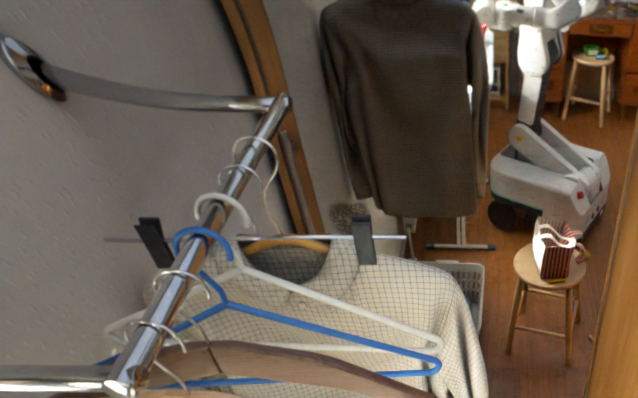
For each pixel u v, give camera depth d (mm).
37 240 605
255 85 1056
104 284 680
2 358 569
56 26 678
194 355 504
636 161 1297
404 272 720
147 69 785
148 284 710
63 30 683
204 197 501
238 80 1036
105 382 364
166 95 640
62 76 632
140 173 751
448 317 782
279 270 736
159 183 791
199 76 903
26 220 599
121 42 751
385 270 714
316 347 666
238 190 533
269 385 865
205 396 465
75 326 637
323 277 707
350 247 690
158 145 791
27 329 588
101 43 723
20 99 621
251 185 1110
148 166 768
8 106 610
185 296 439
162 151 799
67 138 652
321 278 708
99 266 673
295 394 900
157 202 786
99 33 724
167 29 839
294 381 548
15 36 637
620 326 1729
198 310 753
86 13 717
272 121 618
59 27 680
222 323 780
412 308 760
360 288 730
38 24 661
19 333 582
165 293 422
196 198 894
